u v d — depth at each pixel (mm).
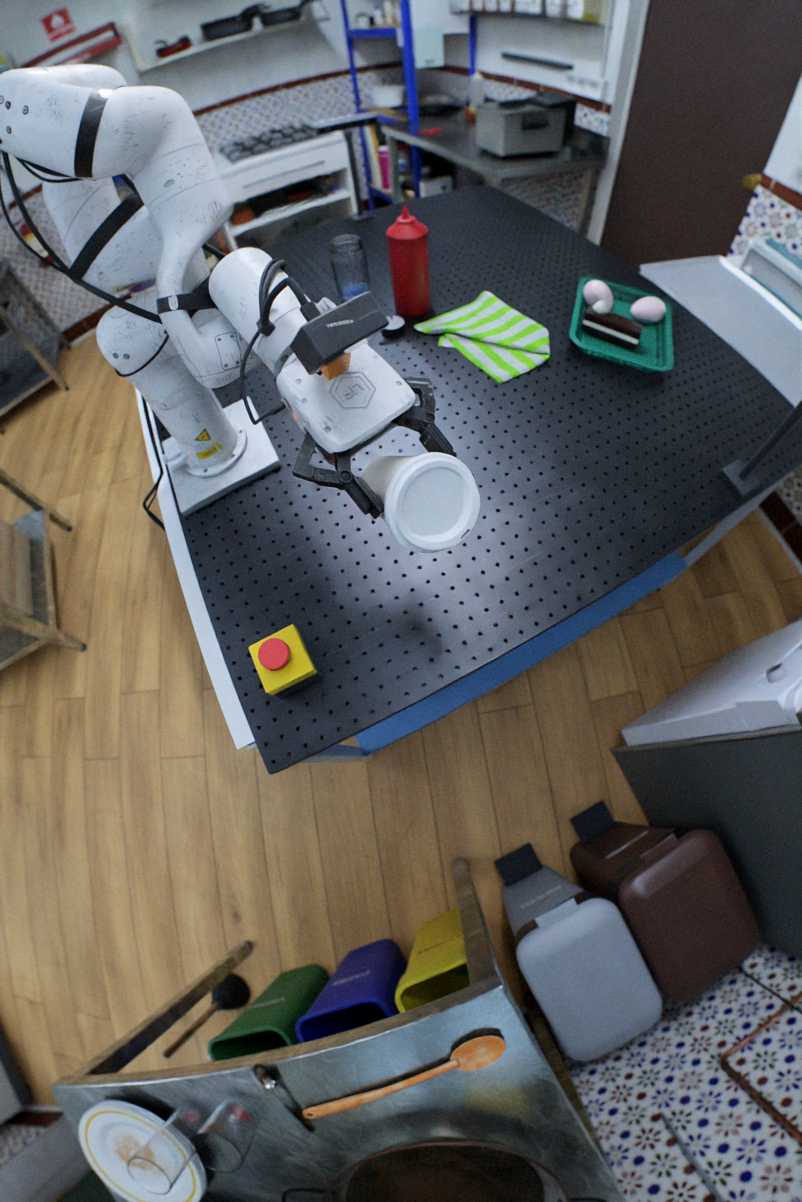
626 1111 480
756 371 729
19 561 1435
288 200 2048
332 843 1257
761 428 673
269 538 676
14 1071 875
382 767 1330
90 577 1699
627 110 1041
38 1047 969
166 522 715
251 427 743
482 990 429
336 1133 349
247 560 666
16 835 1314
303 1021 719
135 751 1412
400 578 630
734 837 737
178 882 1235
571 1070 670
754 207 865
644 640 1384
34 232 313
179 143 271
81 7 808
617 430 692
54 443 2069
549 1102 346
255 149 1671
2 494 1991
